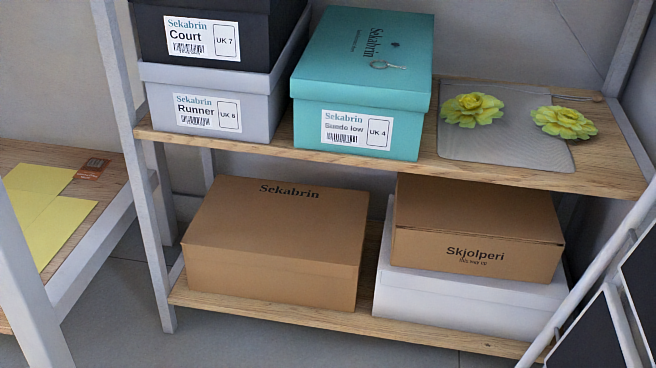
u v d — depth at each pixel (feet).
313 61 2.849
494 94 3.489
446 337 3.650
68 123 4.671
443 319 3.663
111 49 2.747
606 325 2.610
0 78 4.513
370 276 4.071
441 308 3.606
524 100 3.445
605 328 2.611
